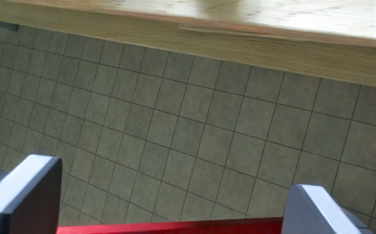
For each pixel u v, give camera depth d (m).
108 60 1.670
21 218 0.088
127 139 1.566
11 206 0.084
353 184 1.122
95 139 1.655
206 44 1.150
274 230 0.971
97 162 1.634
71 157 1.715
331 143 1.166
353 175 1.124
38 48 1.920
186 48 1.185
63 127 1.763
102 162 1.620
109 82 1.652
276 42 1.039
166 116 1.482
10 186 0.093
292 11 0.370
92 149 1.657
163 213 1.438
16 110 1.951
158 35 1.245
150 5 0.460
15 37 2.026
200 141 1.394
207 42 1.149
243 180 1.294
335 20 0.348
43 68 1.883
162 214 1.440
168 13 0.445
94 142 1.656
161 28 1.243
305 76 1.229
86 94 1.714
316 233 0.096
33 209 0.096
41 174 0.101
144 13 0.467
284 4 0.375
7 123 1.976
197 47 1.165
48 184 0.106
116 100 1.620
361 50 0.928
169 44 1.219
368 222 1.090
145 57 1.568
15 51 2.012
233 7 0.403
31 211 0.095
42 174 0.102
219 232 0.816
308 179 1.187
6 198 0.087
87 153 1.669
